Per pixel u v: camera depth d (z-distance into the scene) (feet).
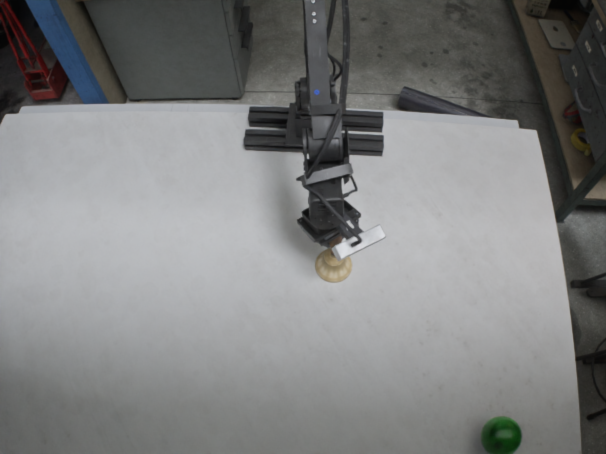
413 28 8.659
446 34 8.569
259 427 2.840
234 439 2.806
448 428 2.790
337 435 2.803
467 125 3.918
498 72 8.068
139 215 3.595
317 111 2.378
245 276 3.331
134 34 6.535
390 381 2.952
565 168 6.291
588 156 6.317
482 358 2.993
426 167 3.722
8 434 2.793
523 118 7.545
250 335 3.128
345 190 3.642
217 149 3.869
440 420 2.818
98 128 4.041
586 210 6.674
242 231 3.501
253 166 3.775
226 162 3.803
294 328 3.143
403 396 2.903
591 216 6.622
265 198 3.630
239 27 6.948
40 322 3.192
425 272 3.301
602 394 5.373
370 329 3.122
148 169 3.800
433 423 2.811
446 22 8.746
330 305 3.212
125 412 2.889
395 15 8.858
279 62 8.281
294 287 3.282
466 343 3.047
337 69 8.151
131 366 3.038
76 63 6.271
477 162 3.734
